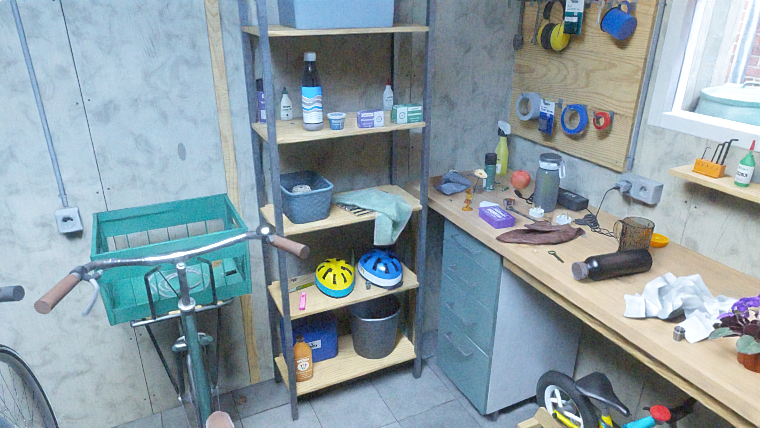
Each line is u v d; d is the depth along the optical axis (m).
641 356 1.385
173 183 1.918
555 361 2.241
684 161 1.718
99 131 1.750
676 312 1.338
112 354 2.055
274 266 2.229
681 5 1.631
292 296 2.141
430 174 2.413
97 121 1.736
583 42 1.980
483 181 2.247
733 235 1.615
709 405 1.231
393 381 2.433
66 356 1.978
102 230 1.739
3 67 1.574
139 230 1.793
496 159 2.199
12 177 1.688
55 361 1.966
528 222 1.949
